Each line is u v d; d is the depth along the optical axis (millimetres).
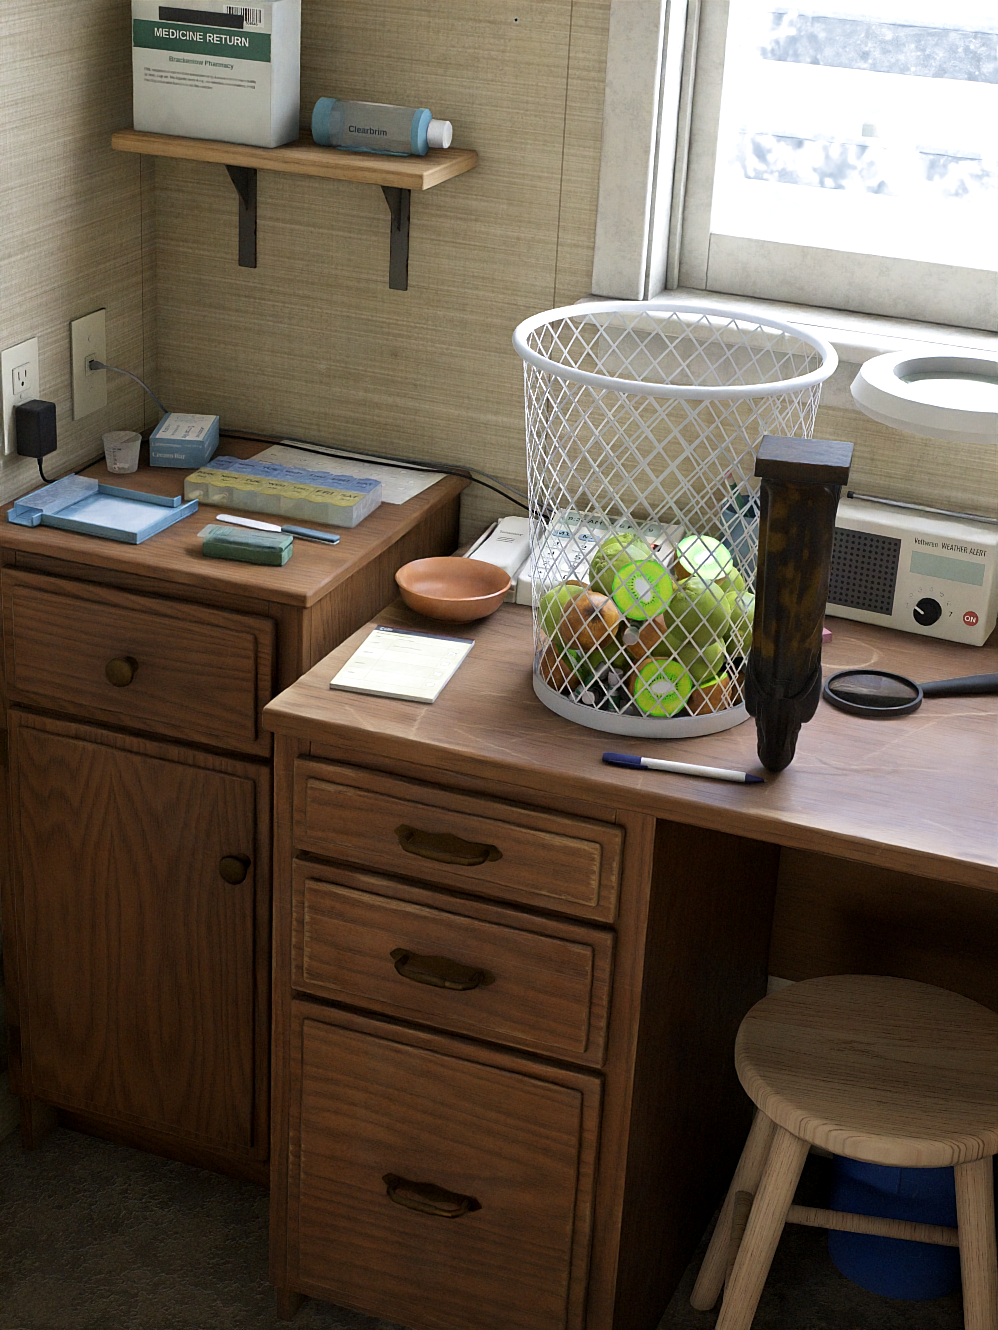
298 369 2606
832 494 1893
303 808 2113
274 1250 2351
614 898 2022
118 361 2585
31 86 2312
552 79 2367
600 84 2350
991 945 2508
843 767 2028
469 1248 2224
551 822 2016
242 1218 2565
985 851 1893
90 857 2410
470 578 2350
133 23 2382
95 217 2478
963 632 2304
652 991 2104
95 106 2435
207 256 2597
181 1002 2437
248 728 2272
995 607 2323
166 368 2672
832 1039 2151
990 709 2162
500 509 2574
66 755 2372
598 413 2485
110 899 2421
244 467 2523
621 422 2479
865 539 2313
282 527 2336
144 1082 2499
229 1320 2406
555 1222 2172
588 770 1997
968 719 2138
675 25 2318
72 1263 2479
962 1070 2113
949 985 2546
